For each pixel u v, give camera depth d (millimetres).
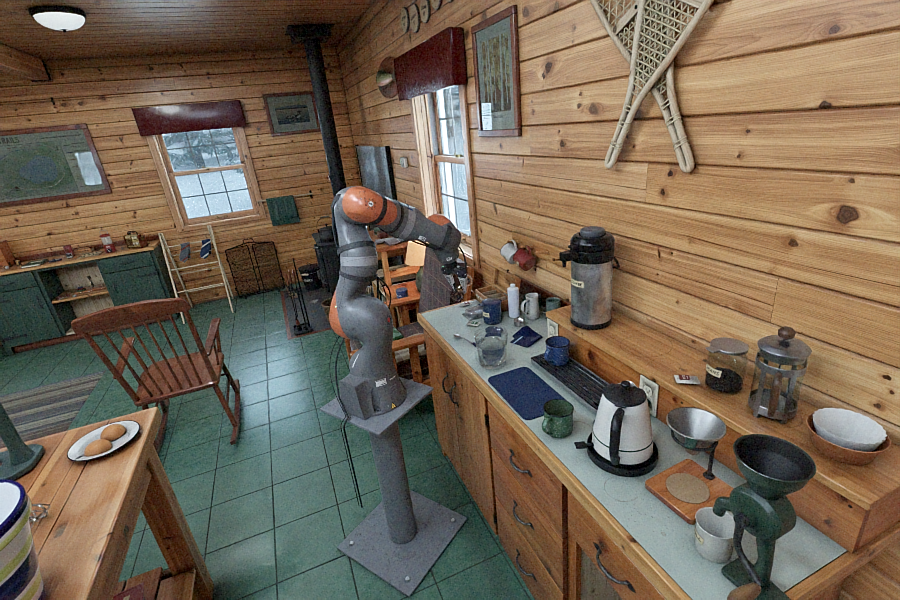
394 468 1879
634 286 1588
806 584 848
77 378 3923
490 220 2534
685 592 859
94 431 1528
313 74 4278
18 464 1394
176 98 4779
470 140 2537
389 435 1818
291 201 5433
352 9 3671
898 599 1028
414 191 3731
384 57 3652
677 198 1335
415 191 3706
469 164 2577
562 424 1269
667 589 879
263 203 5423
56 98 4417
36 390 3792
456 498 2264
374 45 3833
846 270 974
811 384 1098
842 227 962
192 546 1808
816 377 1083
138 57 4541
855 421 971
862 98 881
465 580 1857
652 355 1389
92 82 4479
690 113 1232
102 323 2266
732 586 859
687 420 1040
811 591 844
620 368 1433
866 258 935
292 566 1999
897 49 818
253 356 3991
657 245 1454
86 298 5016
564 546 1323
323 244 4555
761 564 823
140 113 4632
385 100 3905
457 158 3005
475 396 1738
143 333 4764
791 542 929
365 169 5170
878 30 838
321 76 4295
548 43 1718
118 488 1283
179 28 3680
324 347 4016
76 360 4293
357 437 2792
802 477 746
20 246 4661
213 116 4878
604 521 1039
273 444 2811
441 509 2194
